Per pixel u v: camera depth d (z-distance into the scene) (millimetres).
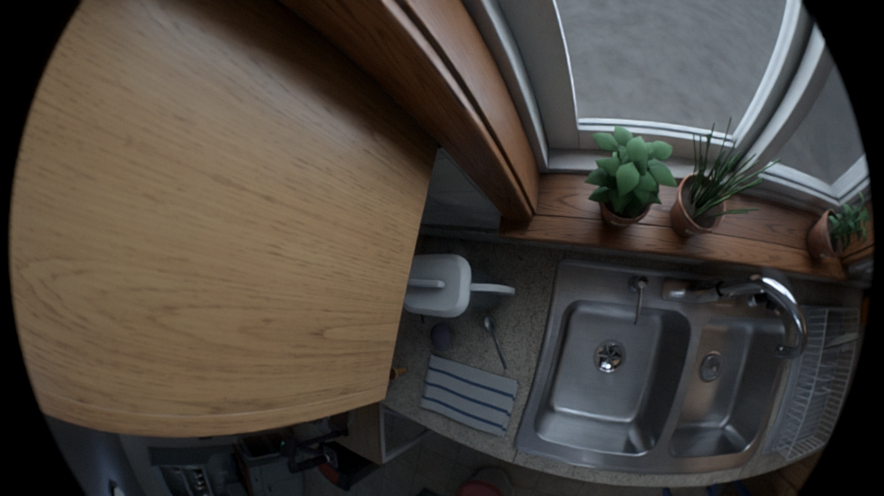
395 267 249
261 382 130
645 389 528
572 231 421
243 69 98
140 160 58
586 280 560
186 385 82
